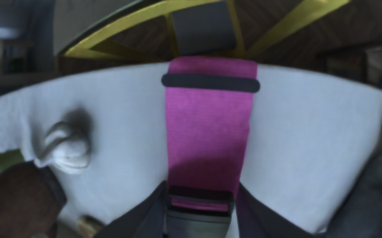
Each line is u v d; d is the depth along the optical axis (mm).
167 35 863
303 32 721
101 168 135
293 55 777
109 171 134
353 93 81
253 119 101
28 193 98
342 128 90
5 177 77
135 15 123
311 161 102
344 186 102
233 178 90
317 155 100
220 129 83
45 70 1080
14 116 165
